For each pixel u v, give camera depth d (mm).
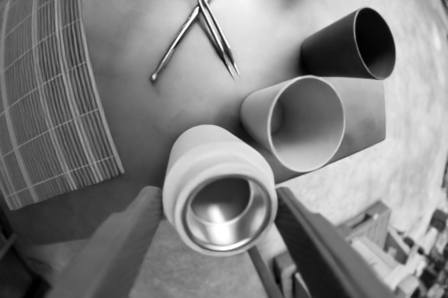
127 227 80
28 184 190
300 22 219
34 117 176
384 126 290
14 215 193
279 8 210
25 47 150
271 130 241
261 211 125
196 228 124
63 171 200
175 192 123
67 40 167
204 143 124
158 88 207
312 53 205
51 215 209
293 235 93
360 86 260
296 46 226
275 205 119
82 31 168
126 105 204
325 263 61
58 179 202
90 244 64
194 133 168
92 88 188
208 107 223
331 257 62
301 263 82
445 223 1645
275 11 210
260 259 891
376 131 287
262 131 149
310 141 185
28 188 191
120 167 215
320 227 81
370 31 164
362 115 272
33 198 195
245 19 207
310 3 215
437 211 1941
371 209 1351
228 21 204
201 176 104
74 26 165
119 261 63
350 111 265
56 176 198
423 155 1479
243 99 229
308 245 76
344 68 170
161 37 194
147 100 208
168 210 129
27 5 130
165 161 228
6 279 581
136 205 100
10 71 150
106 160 210
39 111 176
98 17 171
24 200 192
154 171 228
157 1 182
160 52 198
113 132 207
